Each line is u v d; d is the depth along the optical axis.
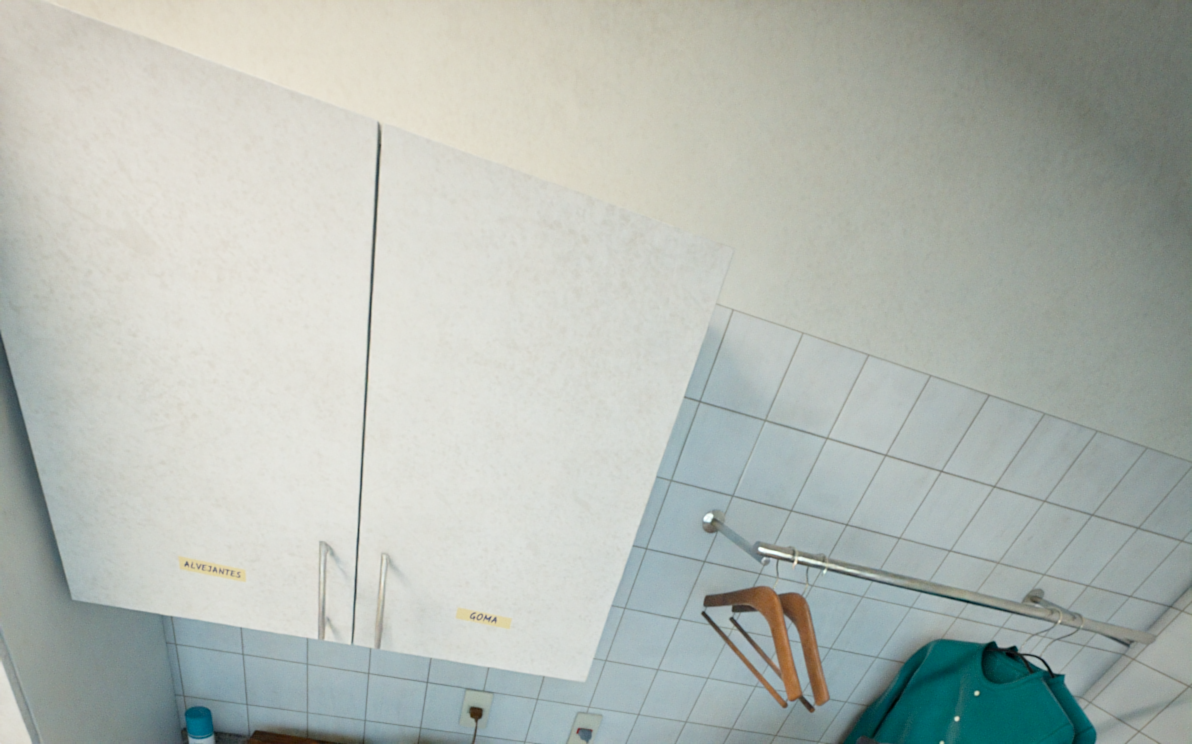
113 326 0.695
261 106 0.595
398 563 0.909
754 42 0.813
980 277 1.010
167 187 0.626
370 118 0.608
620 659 1.438
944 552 1.335
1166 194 0.961
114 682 1.099
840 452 1.174
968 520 1.291
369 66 0.794
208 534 0.856
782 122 0.866
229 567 0.888
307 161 0.623
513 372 0.762
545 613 0.987
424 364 0.748
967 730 1.274
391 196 0.646
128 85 0.579
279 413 0.767
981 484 1.242
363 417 0.782
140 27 0.756
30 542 0.819
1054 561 1.376
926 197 0.935
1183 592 1.466
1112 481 1.265
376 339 0.727
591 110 0.840
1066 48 0.844
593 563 0.938
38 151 0.601
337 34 0.774
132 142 0.603
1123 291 1.042
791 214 0.933
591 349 0.754
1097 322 1.070
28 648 0.845
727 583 1.334
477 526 0.884
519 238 0.679
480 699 1.466
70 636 0.942
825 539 1.288
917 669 1.431
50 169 0.610
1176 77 0.874
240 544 0.869
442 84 0.811
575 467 0.844
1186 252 1.014
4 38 0.553
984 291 1.023
